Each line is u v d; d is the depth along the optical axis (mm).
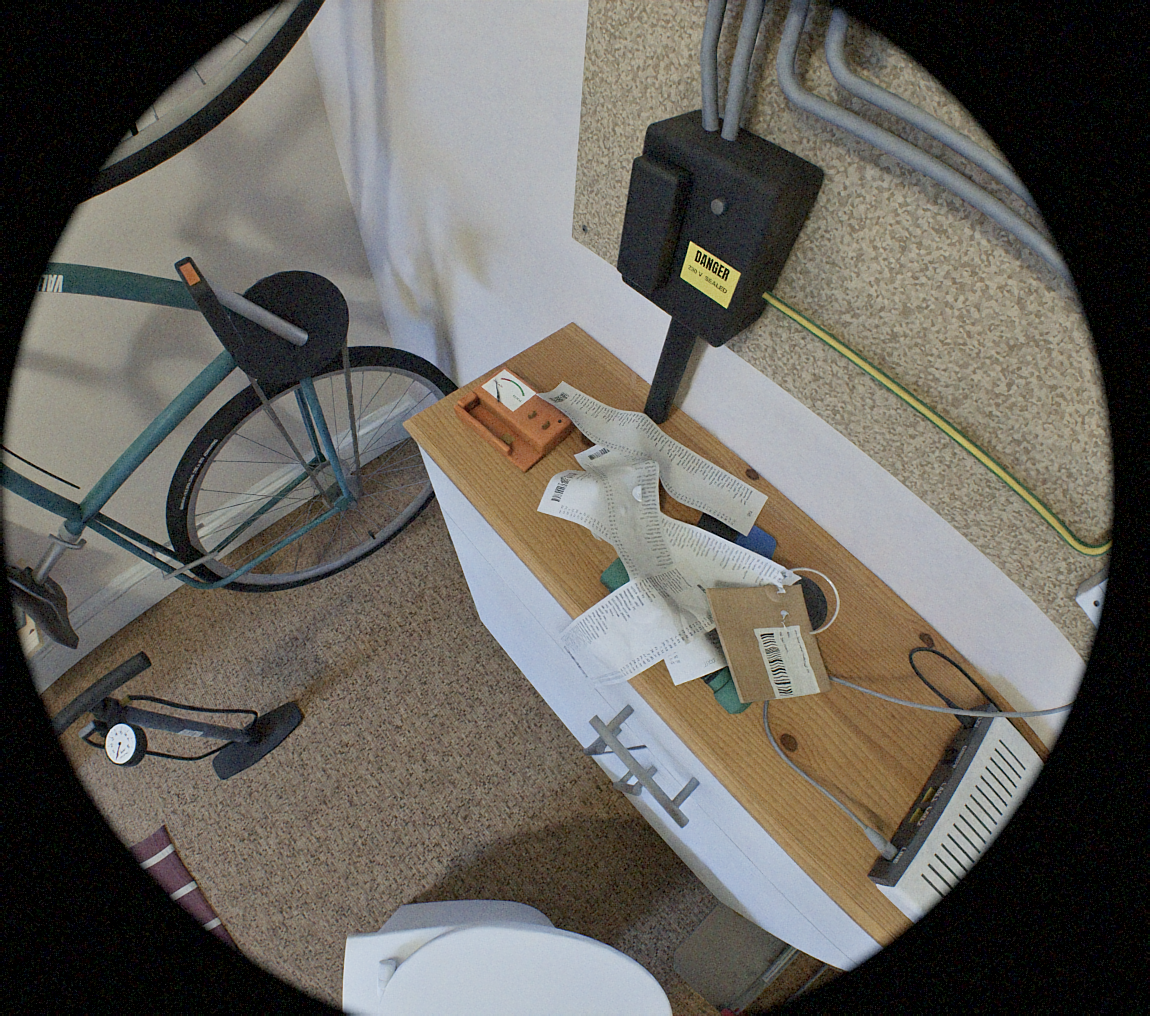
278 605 1335
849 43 226
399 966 636
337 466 943
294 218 927
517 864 1057
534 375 576
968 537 350
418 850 1060
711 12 246
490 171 574
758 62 274
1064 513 276
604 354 598
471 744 1186
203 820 1046
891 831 350
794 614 430
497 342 834
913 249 274
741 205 287
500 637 1126
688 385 530
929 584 419
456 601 1367
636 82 349
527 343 755
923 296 286
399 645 1299
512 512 484
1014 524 313
